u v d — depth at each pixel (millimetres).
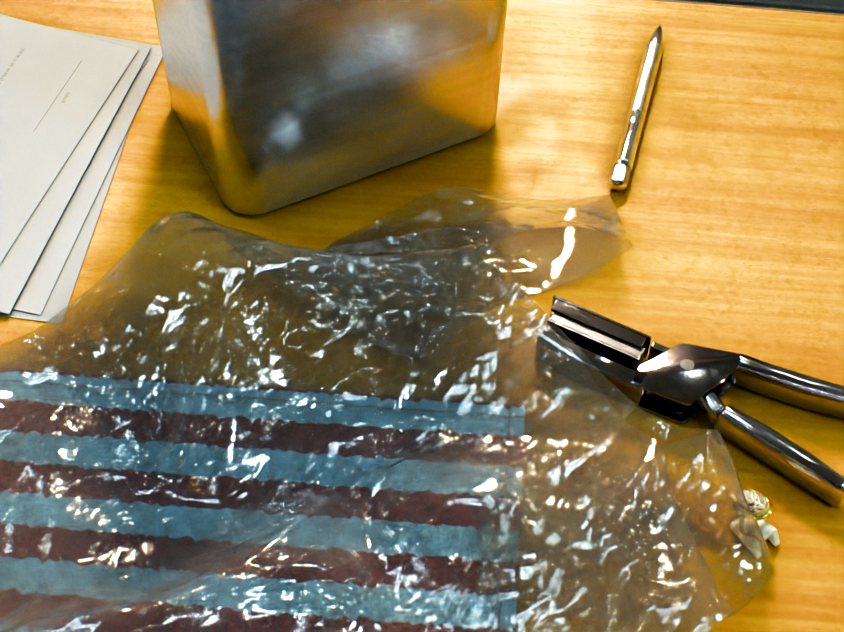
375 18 774
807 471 742
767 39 945
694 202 867
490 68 848
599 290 829
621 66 930
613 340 787
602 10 959
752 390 788
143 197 866
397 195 868
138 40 941
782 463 751
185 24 770
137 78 920
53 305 820
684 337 811
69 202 862
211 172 857
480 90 858
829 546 738
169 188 870
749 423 755
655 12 959
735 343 809
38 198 860
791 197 869
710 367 775
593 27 950
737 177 878
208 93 784
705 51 938
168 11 800
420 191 870
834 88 921
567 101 912
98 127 893
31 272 832
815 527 744
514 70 927
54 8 958
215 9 727
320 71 786
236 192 840
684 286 831
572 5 962
